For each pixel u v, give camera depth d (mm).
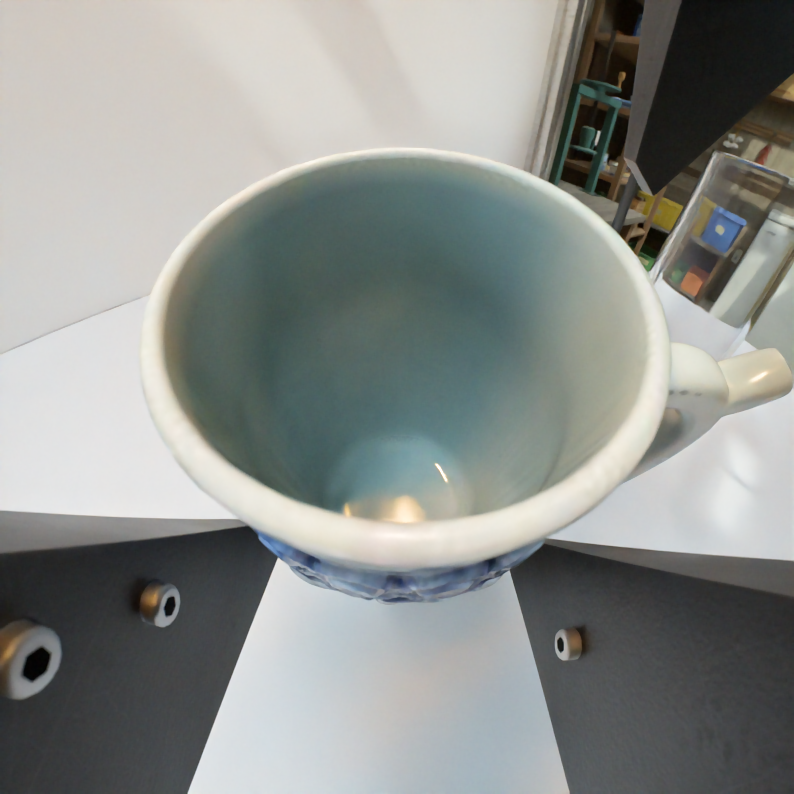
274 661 151
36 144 216
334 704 139
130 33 205
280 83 312
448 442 155
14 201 230
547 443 76
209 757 114
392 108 401
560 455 56
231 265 55
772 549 192
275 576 184
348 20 295
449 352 109
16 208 235
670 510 221
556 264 58
